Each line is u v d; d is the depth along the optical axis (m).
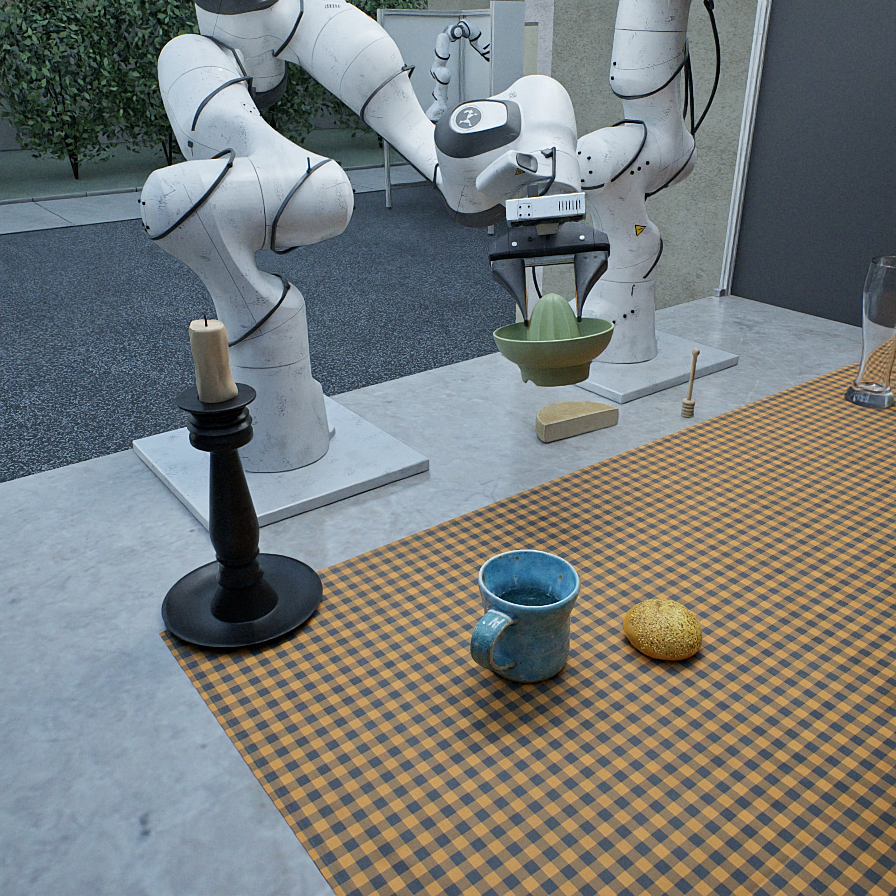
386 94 1.137
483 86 7.462
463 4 7.800
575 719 0.719
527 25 2.974
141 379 3.766
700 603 0.866
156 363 3.956
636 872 0.585
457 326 4.449
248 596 0.840
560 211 0.940
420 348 4.129
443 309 4.737
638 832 0.615
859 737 0.698
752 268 1.869
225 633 0.823
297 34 1.130
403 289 5.131
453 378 1.458
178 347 4.165
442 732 0.706
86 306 4.835
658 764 0.673
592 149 1.299
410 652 0.799
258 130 1.021
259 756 0.683
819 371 1.479
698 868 0.588
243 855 0.601
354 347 4.149
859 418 1.291
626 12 1.261
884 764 0.672
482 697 0.743
